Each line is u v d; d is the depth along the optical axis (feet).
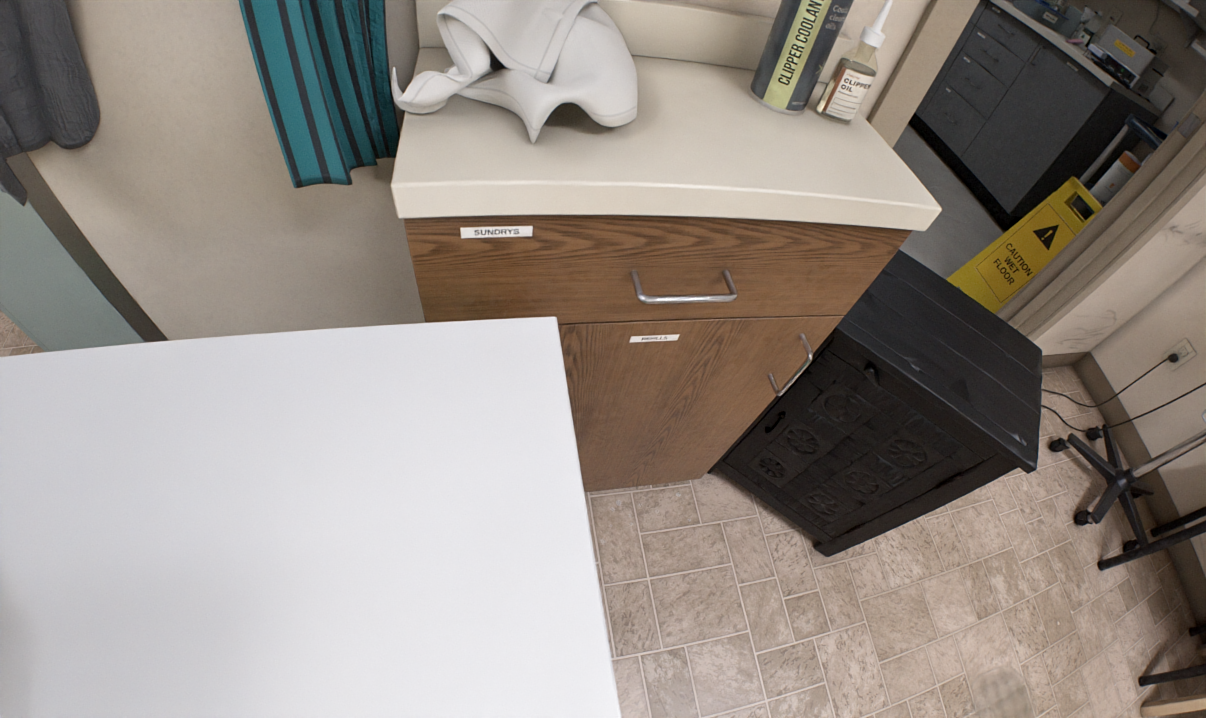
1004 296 4.840
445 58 1.423
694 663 3.036
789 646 3.153
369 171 1.878
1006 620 3.362
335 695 0.758
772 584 3.395
